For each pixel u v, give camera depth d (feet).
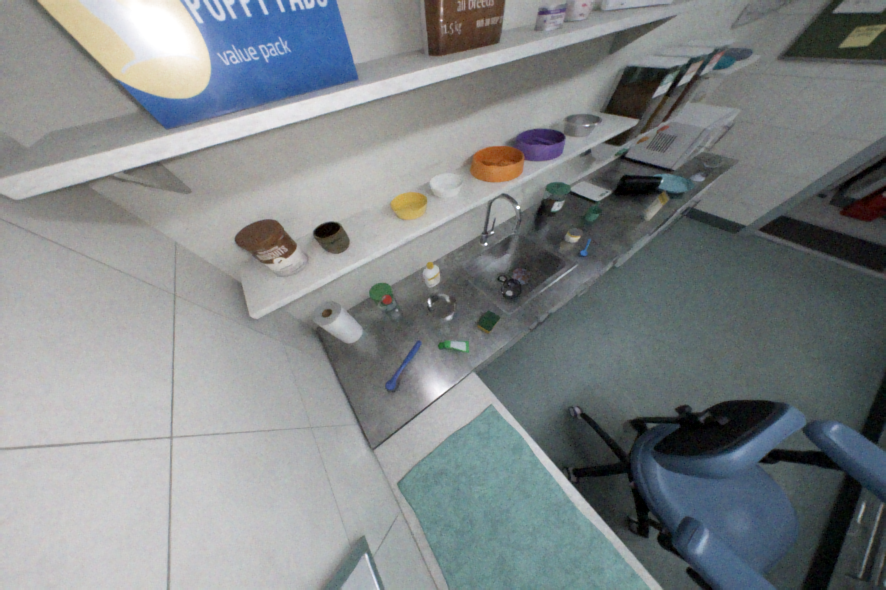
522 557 1.859
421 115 2.066
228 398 1.194
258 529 0.919
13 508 0.502
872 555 3.009
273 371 1.712
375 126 1.907
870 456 2.018
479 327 3.036
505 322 3.080
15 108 1.006
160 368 0.980
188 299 1.397
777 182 6.275
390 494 2.127
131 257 1.217
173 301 1.281
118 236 1.229
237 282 2.105
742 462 1.822
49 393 0.654
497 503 2.066
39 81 0.996
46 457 0.581
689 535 1.874
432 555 1.917
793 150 5.814
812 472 3.959
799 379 4.821
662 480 2.616
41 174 0.768
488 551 1.895
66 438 0.630
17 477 0.529
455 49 1.437
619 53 3.020
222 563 0.754
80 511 0.575
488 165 2.618
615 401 4.874
